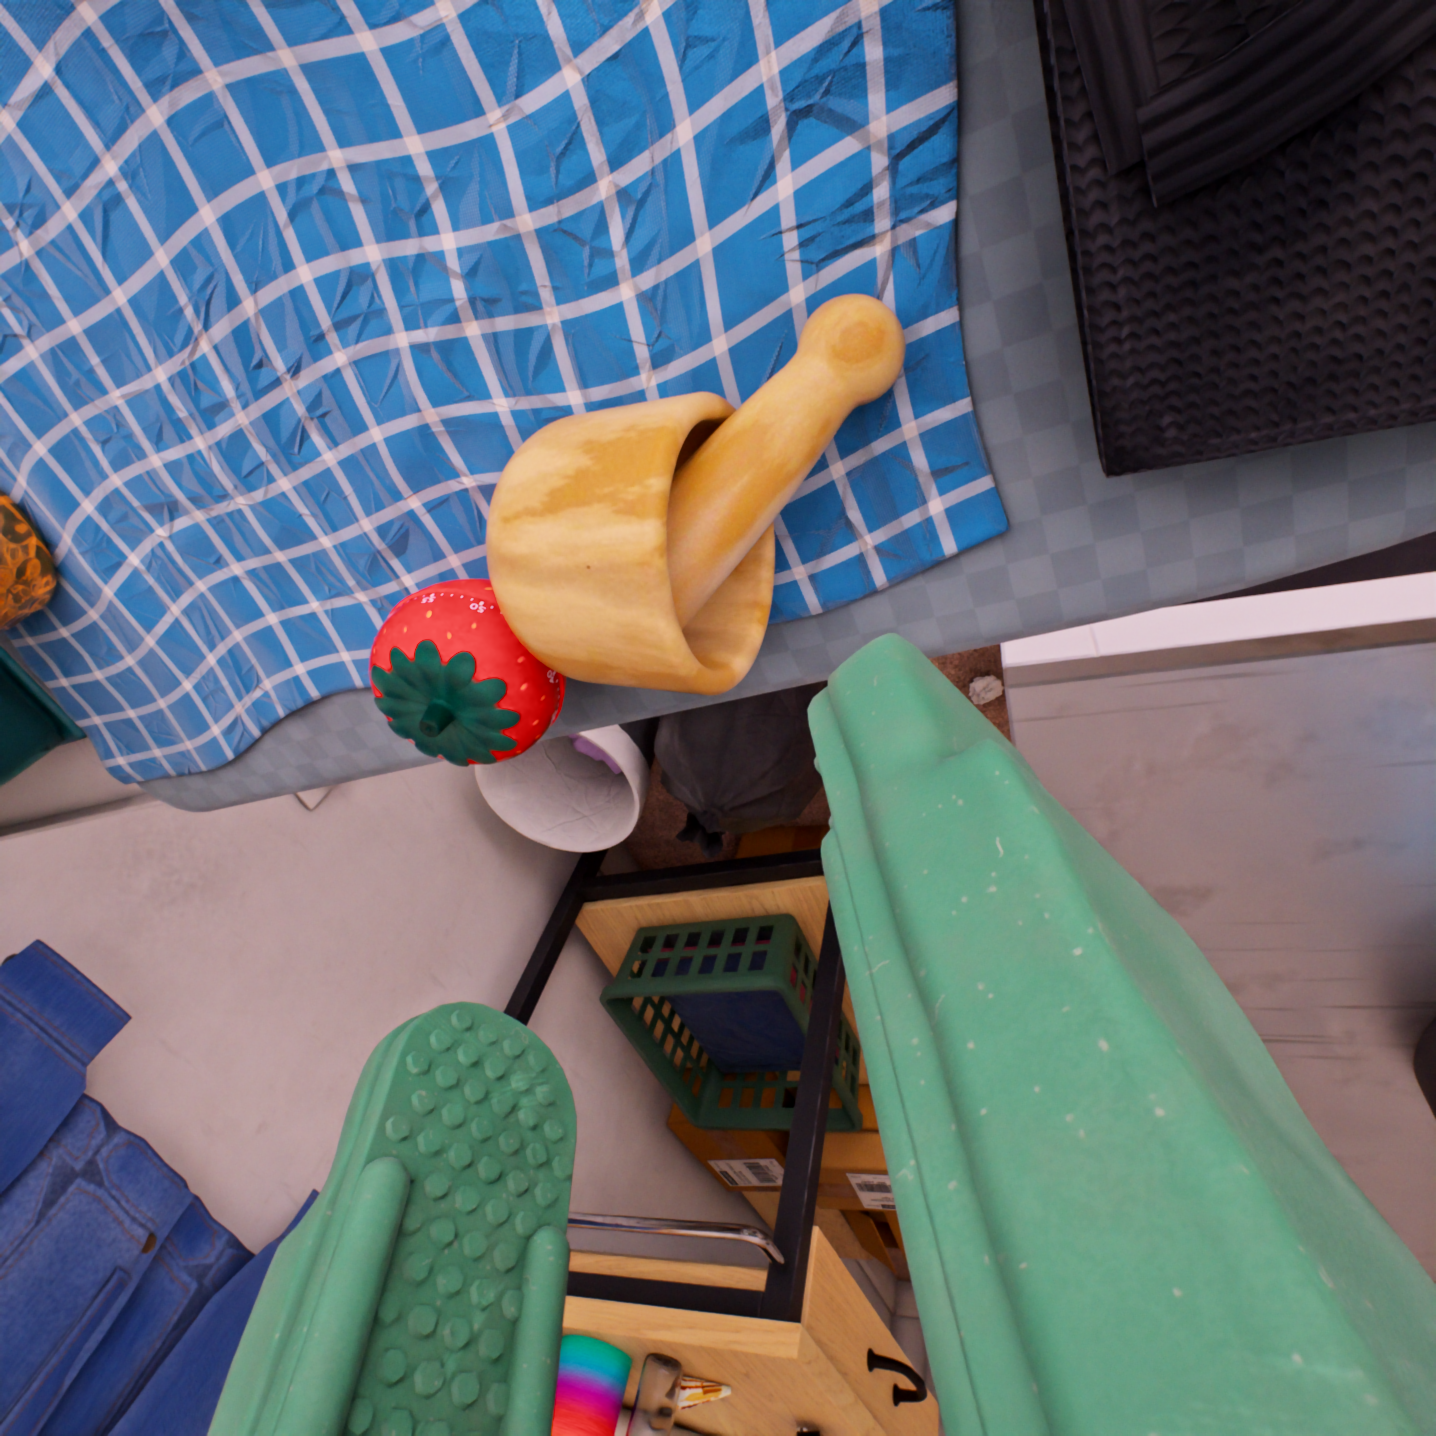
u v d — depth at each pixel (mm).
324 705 358
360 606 318
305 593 321
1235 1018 55
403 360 254
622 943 1460
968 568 255
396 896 1156
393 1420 74
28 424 300
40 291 269
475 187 221
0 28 224
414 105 212
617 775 1369
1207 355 167
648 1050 1390
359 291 246
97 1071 786
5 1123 665
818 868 1263
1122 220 153
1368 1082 427
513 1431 79
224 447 288
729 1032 1406
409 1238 86
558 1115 110
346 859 1092
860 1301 911
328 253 241
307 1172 956
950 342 217
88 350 279
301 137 224
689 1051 1505
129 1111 804
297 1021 983
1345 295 155
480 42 200
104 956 810
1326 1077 432
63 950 780
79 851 808
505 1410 81
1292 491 221
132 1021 822
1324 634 307
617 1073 1541
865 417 235
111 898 826
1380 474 214
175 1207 774
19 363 288
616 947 1472
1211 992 54
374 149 220
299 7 204
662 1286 828
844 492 249
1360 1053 416
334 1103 1005
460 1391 79
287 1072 958
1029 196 196
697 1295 808
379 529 292
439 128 214
